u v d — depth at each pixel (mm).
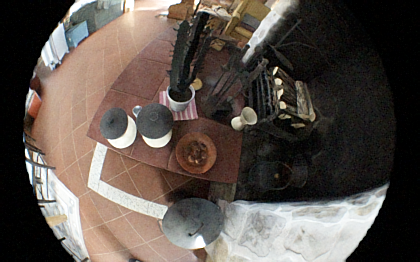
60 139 473
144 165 806
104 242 371
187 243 368
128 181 716
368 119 243
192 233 385
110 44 990
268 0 2127
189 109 656
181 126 624
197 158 576
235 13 1318
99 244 321
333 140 590
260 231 300
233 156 671
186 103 537
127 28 1192
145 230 615
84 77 743
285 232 215
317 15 268
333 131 601
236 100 820
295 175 764
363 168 235
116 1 694
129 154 485
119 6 937
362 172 235
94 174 603
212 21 1499
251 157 711
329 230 94
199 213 437
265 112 629
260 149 756
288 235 196
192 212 430
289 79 653
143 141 531
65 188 364
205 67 833
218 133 686
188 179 890
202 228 408
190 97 565
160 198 764
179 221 397
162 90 652
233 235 419
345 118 488
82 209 409
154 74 668
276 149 813
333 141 588
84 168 569
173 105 557
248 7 1266
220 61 922
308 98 583
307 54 675
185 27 212
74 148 560
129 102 559
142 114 370
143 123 361
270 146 798
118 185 671
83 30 576
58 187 297
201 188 898
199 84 743
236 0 2566
